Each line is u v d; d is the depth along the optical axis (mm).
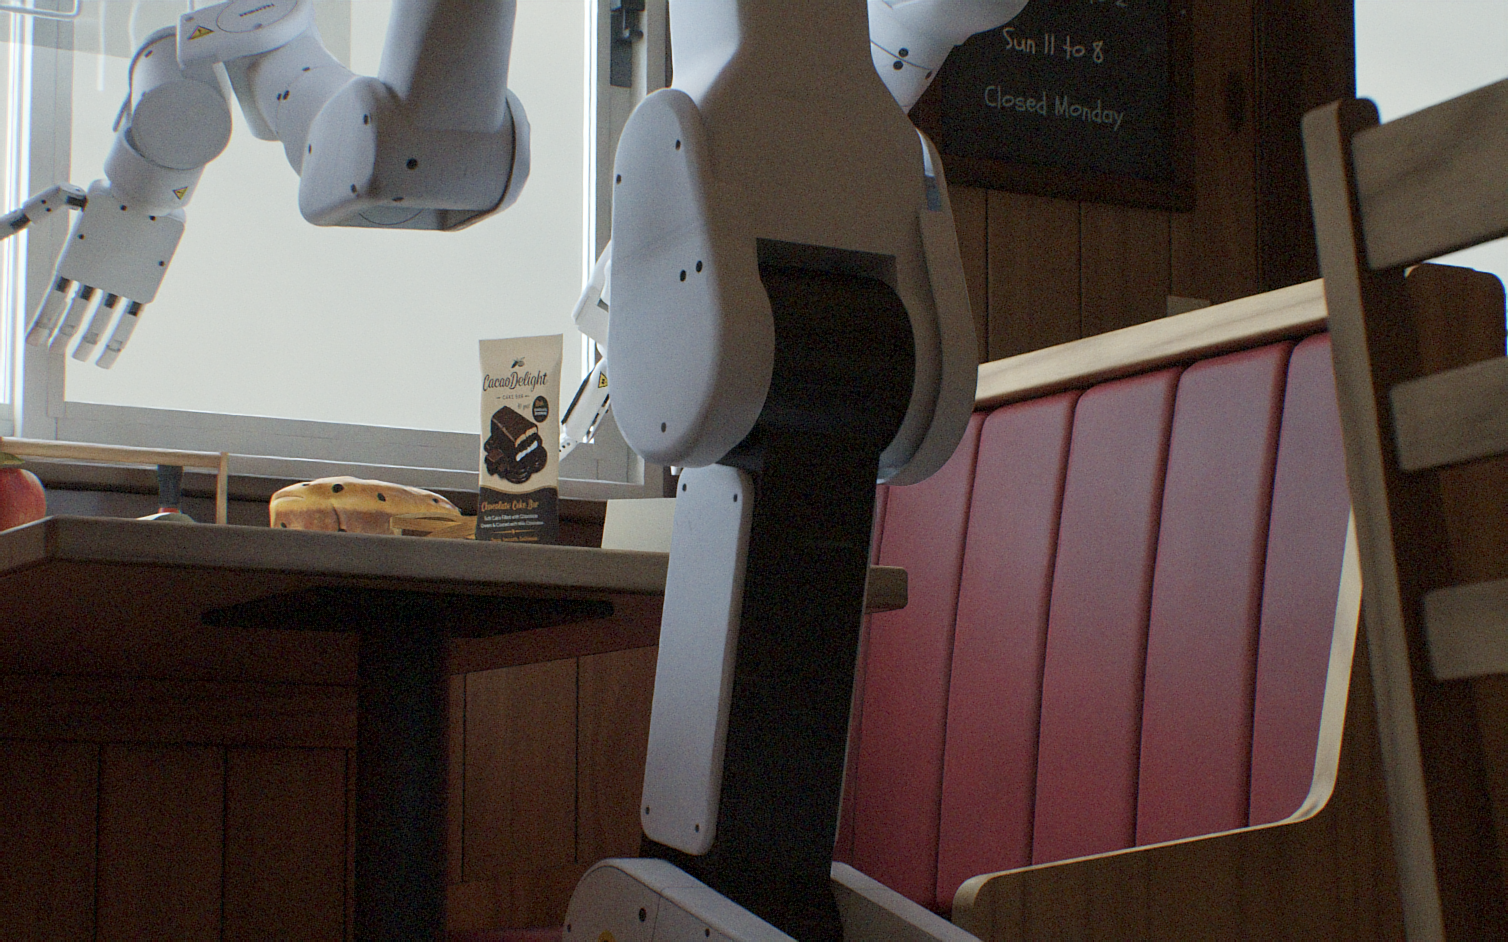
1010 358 3766
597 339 3135
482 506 2779
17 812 3639
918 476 2436
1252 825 3260
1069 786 3528
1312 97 4725
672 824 2401
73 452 3559
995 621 3699
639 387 2374
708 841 2367
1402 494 1659
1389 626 1661
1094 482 3592
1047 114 4390
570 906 2432
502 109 2404
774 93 2393
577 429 3173
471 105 2386
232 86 2649
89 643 3237
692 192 2333
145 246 2709
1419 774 1648
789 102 2398
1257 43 4587
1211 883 2980
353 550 2625
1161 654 3425
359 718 2838
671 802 2404
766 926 2278
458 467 3978
